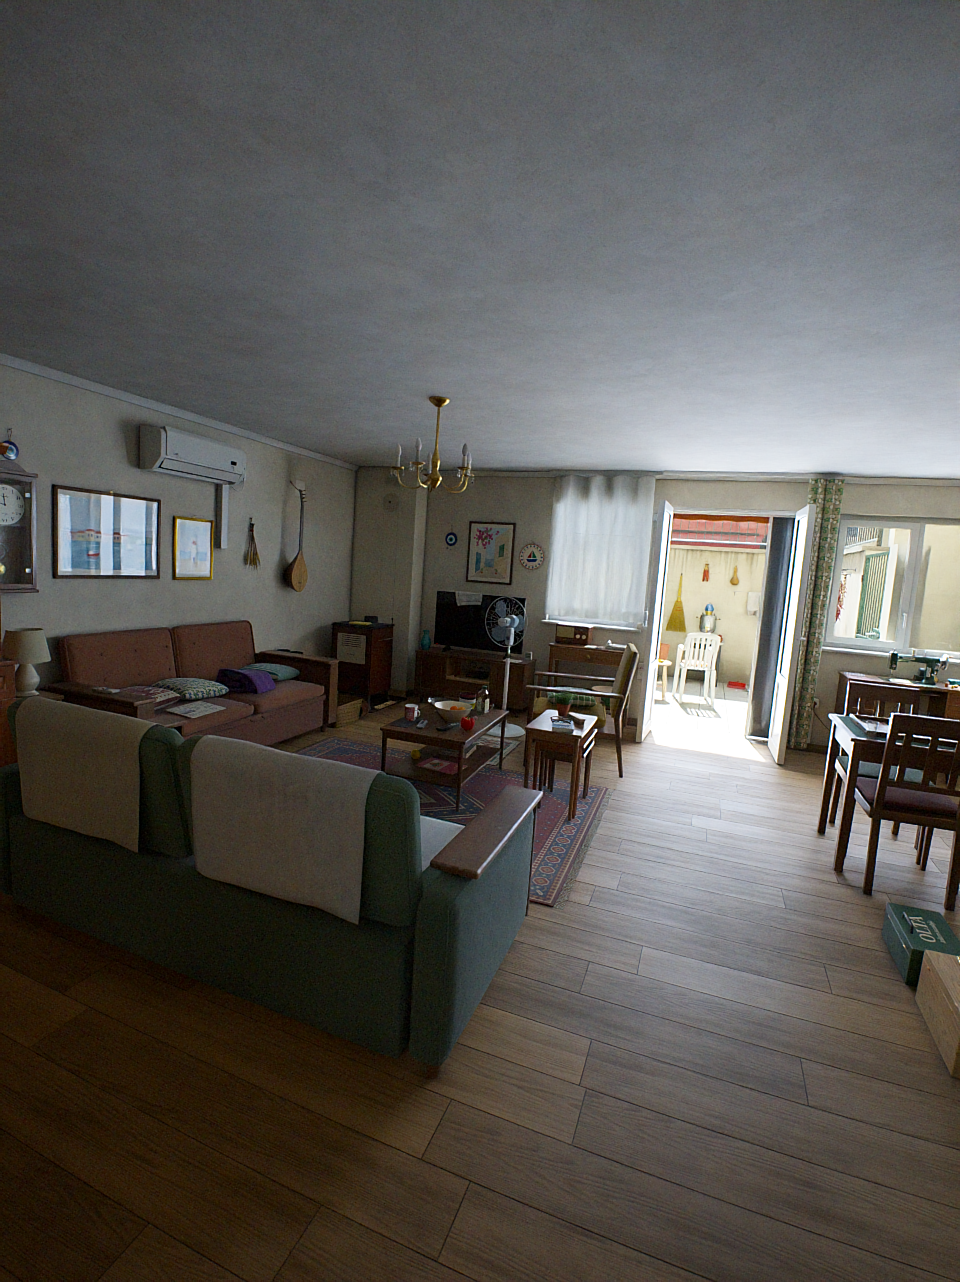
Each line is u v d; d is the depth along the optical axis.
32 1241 1.185
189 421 4.388
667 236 1.693
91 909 2.057
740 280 1.910
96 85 1.232
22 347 3.035
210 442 4.339
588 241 1.752
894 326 2.140
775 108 1.187
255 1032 1.808
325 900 1.667
